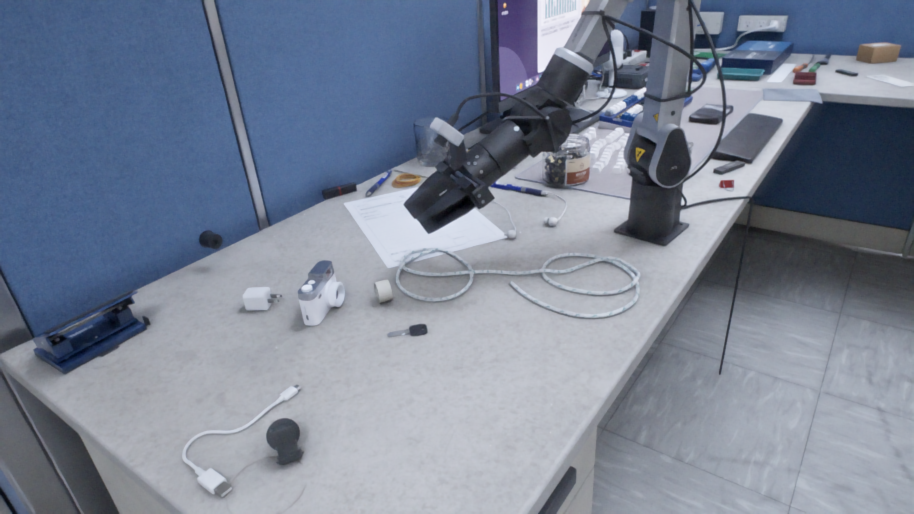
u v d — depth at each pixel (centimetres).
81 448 90.8
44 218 79.5
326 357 71.3
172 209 94.0
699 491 137.6
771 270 222.0
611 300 78.3
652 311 75.4
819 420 154.5
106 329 77.2
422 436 58.8
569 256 89.7
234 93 97.8
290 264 93.3
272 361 71.3
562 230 97.7
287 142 109.2
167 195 92.7
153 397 66.8
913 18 191.0
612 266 86.2
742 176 113.3
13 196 76.0
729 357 179.2
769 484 138.1
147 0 83.6
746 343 184.6
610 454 149.0
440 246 95.3
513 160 79.3
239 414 63.4
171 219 94.2
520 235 97.1
